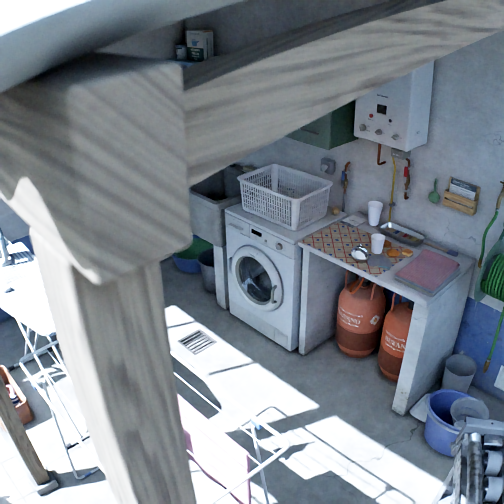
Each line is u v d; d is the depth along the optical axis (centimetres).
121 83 32.1
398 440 277.0
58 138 32.9
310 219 316.8
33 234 45.4
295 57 51.9
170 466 60.2
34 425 282.8
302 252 310.9
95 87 30.9
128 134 34.0
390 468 260.1
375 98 264.9
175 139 36.9
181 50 376.2
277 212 314.0
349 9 277.4
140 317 48.3
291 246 304.0
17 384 312.2
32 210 42.9
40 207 40.8
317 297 325.9
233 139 50.4
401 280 261.2
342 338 333.7
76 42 31.0
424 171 285.0
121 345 47.9
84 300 43.0
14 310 241.4
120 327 47.0
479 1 76.0
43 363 331.6
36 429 280.2
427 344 270.9
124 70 32.8
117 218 35.9
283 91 52.6
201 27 373.5
